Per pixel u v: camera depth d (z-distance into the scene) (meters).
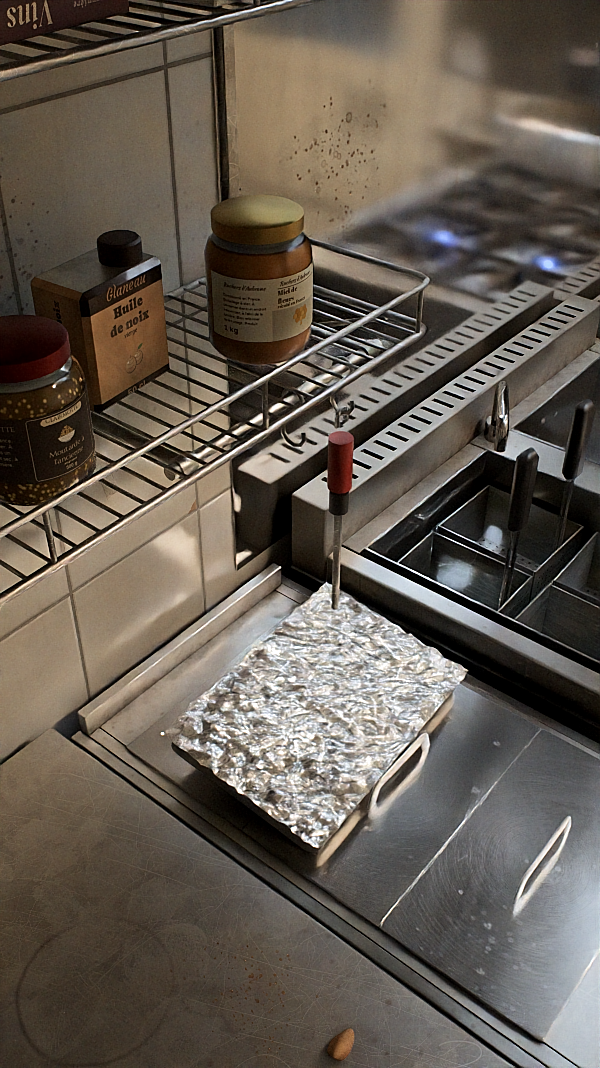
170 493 0.761
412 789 1.118
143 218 0.984
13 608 1.055
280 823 1.050
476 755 1.155
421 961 0.967
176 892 0.979
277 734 1.115
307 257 0.876
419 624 1.311
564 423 1.796
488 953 0.967
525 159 1.537
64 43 0.839
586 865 1.043
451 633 1.281
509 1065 0.853
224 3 0.632
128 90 0.909
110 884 0.986
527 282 1.713
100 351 0.813
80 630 1.154
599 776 1.132
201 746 1.091
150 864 1.003
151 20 0.610
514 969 0.954
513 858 1.049
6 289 0.891
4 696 1.098
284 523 1.405
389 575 1.335
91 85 0.876
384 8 1.138
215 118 1.003
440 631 1.292
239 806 1.099
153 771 1.144
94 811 1.053
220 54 0.974
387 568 1.369
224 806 1.099
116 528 0.728
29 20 0.558
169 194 0.998
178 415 1.141
